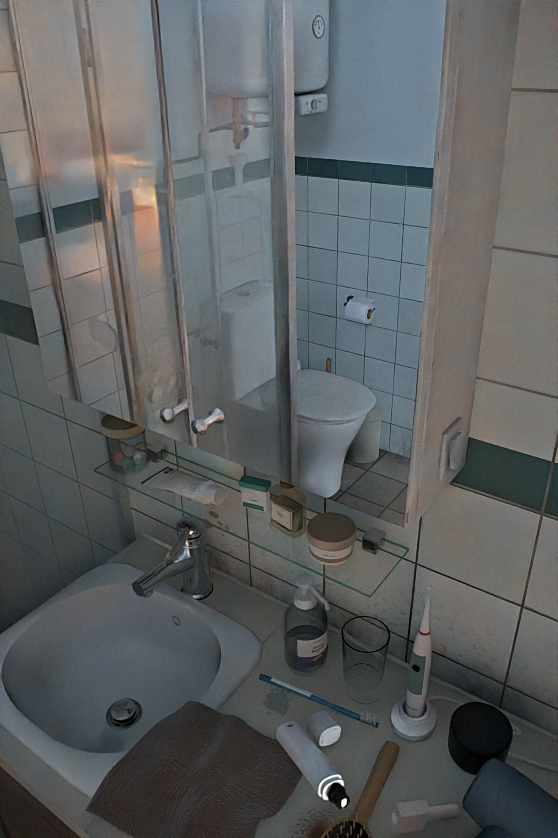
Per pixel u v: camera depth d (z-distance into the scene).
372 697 0.990
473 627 0.928
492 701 0.965
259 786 0.865
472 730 0.864
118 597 1.207
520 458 0.780
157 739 0.918
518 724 0.942
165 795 0.855
